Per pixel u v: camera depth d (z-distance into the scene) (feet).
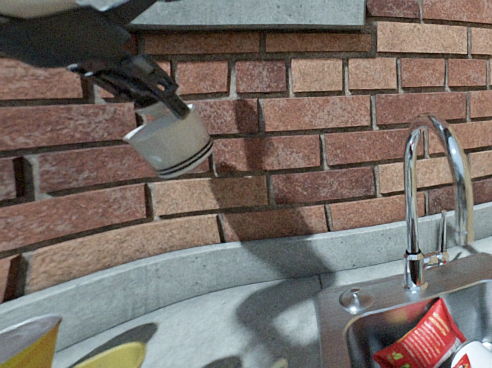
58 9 0.890
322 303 1.560
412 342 1.450
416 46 2.221
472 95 2.447
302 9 1.767
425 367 1.407
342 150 2.016
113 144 1.402
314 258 1.850
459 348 1.578
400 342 1.448
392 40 2.141
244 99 1.726
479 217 2.434
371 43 2.099
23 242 1.305
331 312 1.494
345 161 2.026
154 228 1.476
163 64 1.477
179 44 1.512
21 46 0.859
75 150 1.340
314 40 1.902
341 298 1.604
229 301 1.492
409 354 1.394
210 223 1.612
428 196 2.332
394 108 2.168
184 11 1.441
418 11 2.217
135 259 1.448
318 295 1.625
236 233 1.689
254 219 1.747
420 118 1.512
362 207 2.088
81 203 1.355
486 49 2.491
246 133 1.745
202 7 1.487
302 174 1.897
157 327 1.349
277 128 1.818
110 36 0.969
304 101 1.893
